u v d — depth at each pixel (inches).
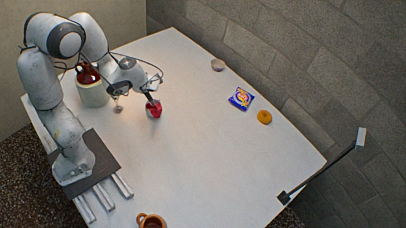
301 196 63.01
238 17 46.89
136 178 44.26
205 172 44.79
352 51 29.59
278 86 50.06
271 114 51.17
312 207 60.76
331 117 41.58
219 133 48.58
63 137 28.96
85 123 49.68
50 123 29.38
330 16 29.15
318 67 37.90
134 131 48.68
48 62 22.55
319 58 36.50
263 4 39.24
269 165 45.48
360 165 40.20
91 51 25.71
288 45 40.89
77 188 41.45
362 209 44.18
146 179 44.18
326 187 52.44
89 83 44.64
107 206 40.34
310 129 48.48
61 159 39.38
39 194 72.27
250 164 45.55
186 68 57.14
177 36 63.57
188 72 56.48
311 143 50.34
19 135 82.15
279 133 48.90
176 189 43.35
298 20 35.20
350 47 29.49
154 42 62.08
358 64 29.97
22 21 52.40
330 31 31.03
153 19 74.75
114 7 66.70
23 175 75.11
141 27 80.34
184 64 57.82
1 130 77.44
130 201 42.39
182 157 46.12
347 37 28.86
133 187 43.51
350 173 43.60
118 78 33.87
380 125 31.82
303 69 41.34
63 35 19.16
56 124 28.91
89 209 40.09
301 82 43.69
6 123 76.76
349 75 32.82
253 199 42.46
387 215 37.73
